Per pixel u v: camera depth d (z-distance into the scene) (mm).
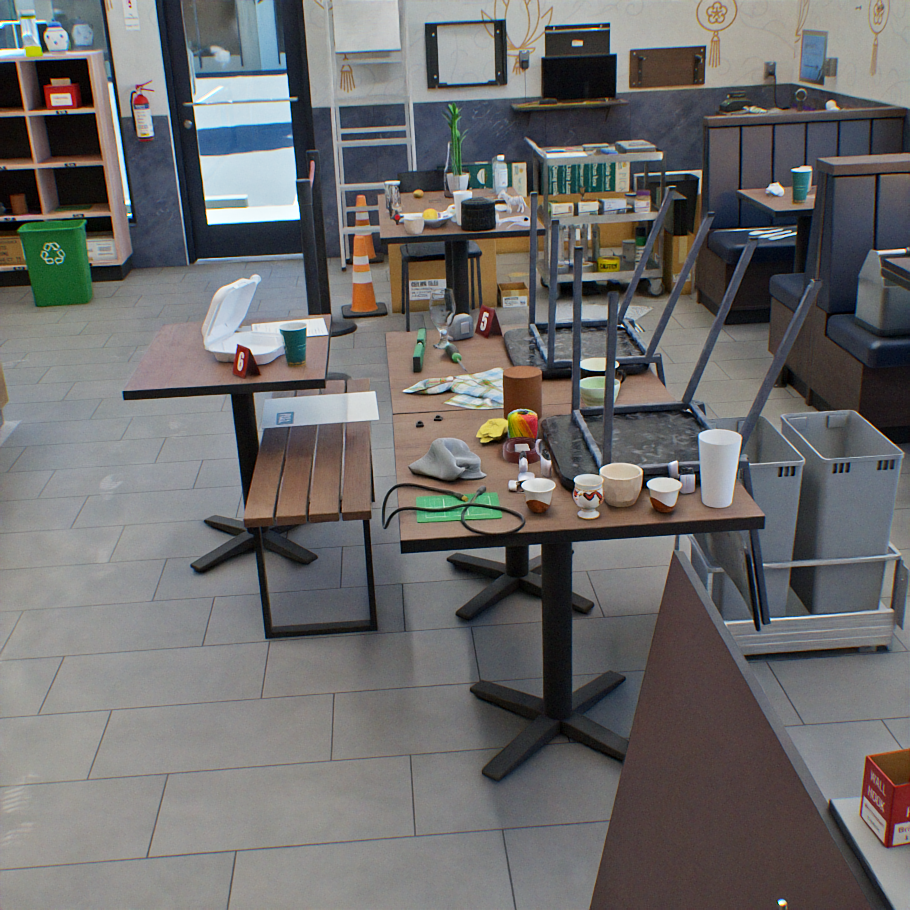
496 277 7035
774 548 3150
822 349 4960
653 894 2008
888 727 2962
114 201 7904
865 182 4746
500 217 5615
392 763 2908
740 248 6188
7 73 7870
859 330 4645
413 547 2370
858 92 7169
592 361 3223
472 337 3697
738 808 1677
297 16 7991
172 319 7053
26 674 3370
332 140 8199
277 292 7585
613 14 8026
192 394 3497
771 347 5615
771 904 1534
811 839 1440
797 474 3064
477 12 7961
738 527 2404
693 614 1955
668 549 3934
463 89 8143
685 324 6480
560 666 2902
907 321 4525
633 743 2214
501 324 6641
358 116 8151
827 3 7564
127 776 2905
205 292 7668
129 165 8169
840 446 3421
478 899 2463
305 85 8118
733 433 2436
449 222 5551
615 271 6969
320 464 3584
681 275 3201
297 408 4074
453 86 8098
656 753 2071
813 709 3047
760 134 6477
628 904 2140
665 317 3246
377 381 5764
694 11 8055
